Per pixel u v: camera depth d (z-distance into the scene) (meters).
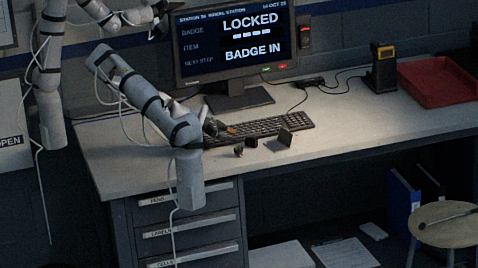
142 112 3.854
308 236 5.125
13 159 4.661
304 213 5.252
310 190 5.204
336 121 4.475
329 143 4.312
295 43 4.633
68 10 4.461
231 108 4.605
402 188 4.896
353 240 5.066
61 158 4.753
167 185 4.142
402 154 5.265
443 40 5.047
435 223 4.266
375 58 4.595
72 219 4.903
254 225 5.200
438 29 5.013
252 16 4.516
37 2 4.406
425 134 4.379
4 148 4.625
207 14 4.454
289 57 4.651
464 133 4.488
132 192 4.111
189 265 4.379
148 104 3.831
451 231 4.209
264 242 5.103
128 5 4.529
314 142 4.327
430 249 4.904
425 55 5.010
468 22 5.042
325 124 4.457
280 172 4.314
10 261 4.904
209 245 4.364
